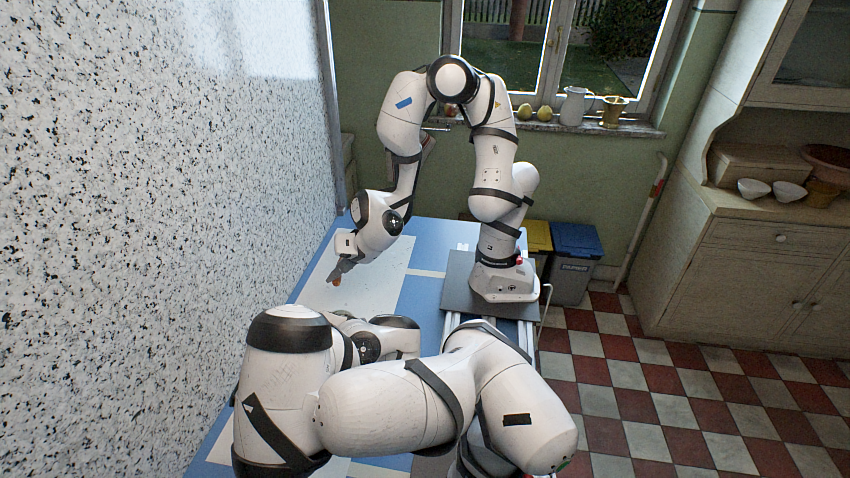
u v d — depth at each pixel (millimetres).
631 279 2500
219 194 906
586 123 2102
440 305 1240
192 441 905
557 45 1930
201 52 798
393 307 1293
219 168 896
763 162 1744
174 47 728
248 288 1071
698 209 1838
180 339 831
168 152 743
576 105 2007
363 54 2035
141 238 703
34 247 530
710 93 1831
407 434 467
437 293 1347
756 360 2126
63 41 537
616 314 2376
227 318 990
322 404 458
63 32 535
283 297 1285
